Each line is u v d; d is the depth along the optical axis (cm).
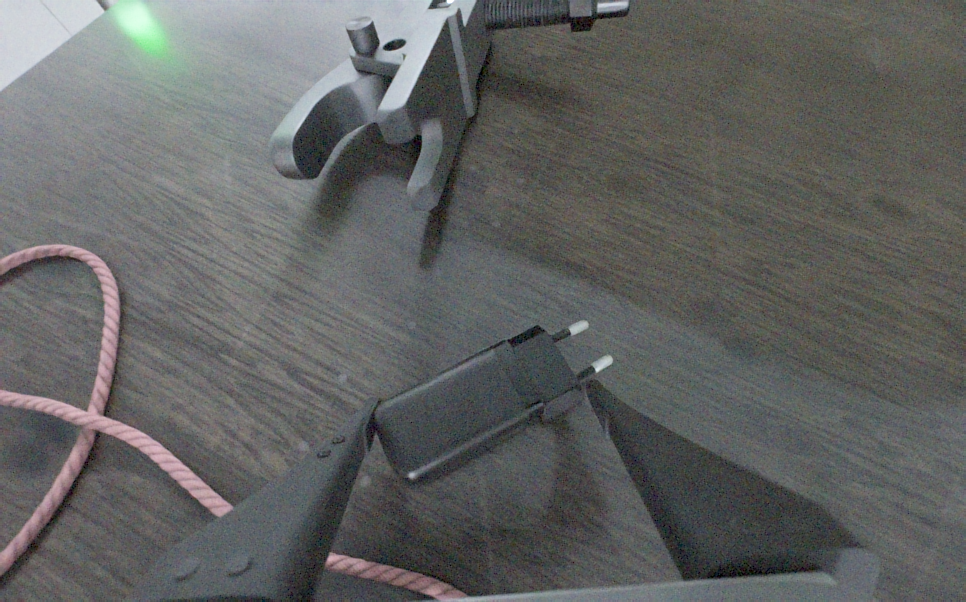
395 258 21.0
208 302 19.9
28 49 71.9
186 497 16.5
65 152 23.5
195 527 16.1
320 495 10.3
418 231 21.6
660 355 19.0
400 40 21.0
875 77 26.5
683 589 6.9
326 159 21.5
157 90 25.5
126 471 16.9
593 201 22.5
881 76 26.5
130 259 20.8
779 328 19.6
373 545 15.9
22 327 19.3
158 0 29.0
